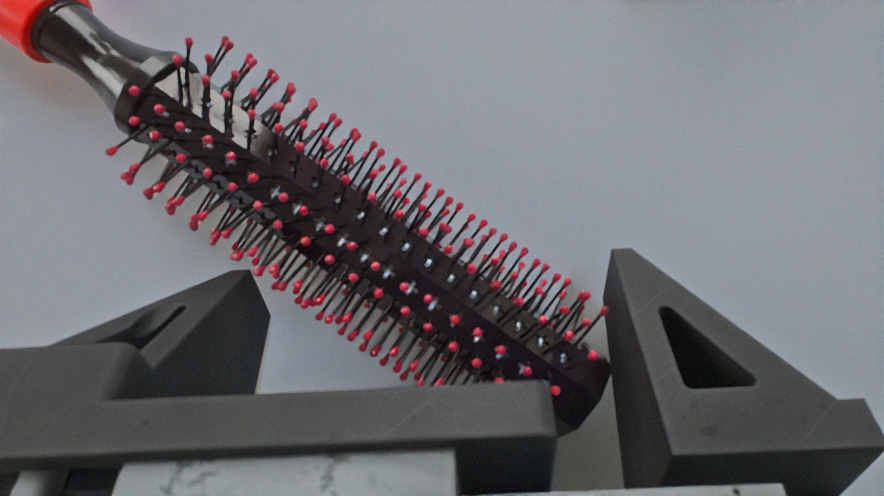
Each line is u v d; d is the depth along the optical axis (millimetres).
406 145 144
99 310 155
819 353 141
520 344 118
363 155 135
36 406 76
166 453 71
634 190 140
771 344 141
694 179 139
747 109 136
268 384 153
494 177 143
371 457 71
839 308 139
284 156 121
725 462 93
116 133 149
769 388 98
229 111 122
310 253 123
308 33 143
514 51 139
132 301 154
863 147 135
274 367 153
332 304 150
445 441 70
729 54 135
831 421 93
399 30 141
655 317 110
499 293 120
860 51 133
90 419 74
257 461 72
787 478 98
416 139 143
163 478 71
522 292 145
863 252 137
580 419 118
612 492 71
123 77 119
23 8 119
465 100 141
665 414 96
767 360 102
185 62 119
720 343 105
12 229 155
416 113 142
